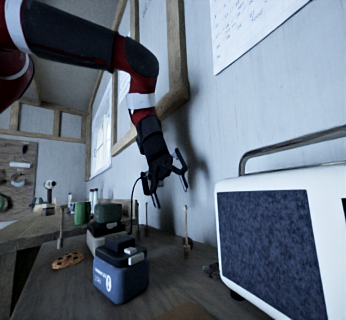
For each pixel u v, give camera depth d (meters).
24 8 0.334
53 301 0.279
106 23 1.611
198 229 0.546
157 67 0.445
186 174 0.612
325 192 0.148
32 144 2.692
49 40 0.354
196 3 0.606
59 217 1.220
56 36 0.354
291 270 0.169
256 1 0.405
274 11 0.368
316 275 0.152
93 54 0.380
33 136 2.699
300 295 0.163
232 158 0.448
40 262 0.452
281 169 0.246
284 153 0.343
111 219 0.485
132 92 0.485
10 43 0.356
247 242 0.216
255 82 0.402
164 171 0.466
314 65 0.310
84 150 3.169
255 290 0.205
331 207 0.145
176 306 0.244
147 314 0.232
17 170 2.547
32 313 0.256
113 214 0.490
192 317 0.217
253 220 0.209
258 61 0.398
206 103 0.540
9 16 0.331
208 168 0.521
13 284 0.672
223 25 0.485
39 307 0.268
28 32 0.343
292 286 0.169
